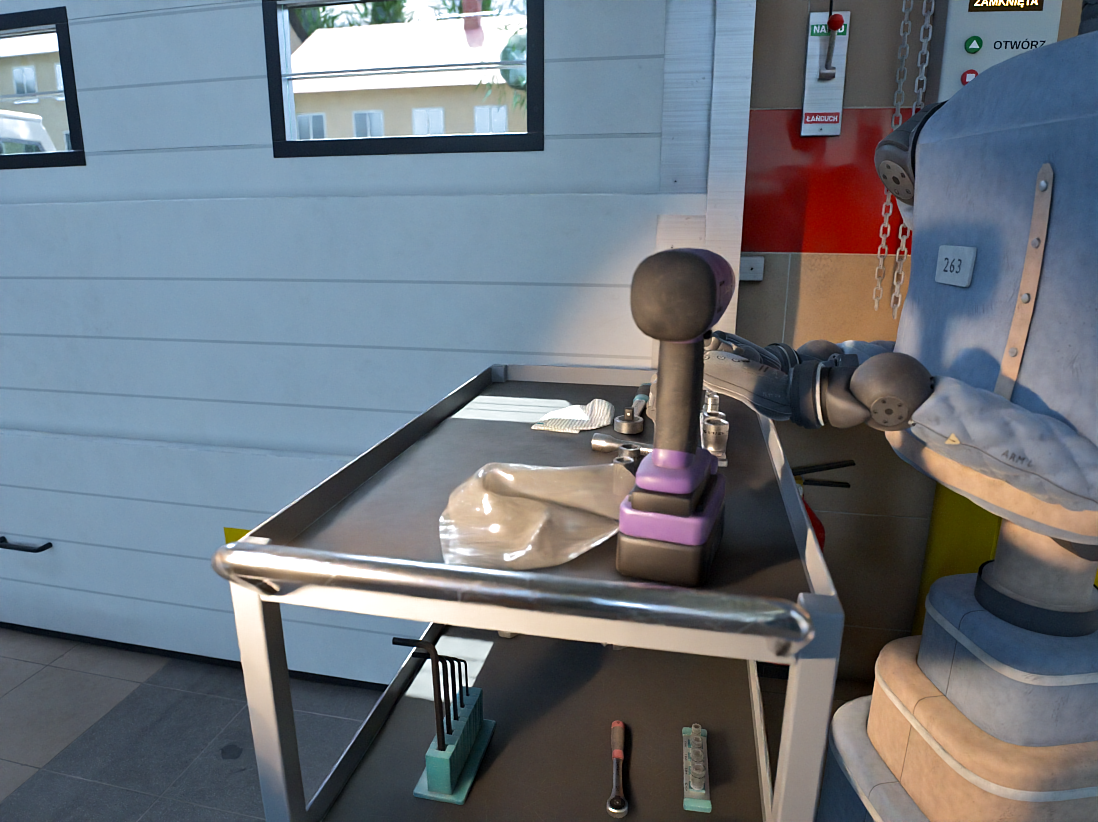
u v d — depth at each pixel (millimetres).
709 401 998
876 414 611
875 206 1457
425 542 646
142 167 1559
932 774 776
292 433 1602
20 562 1834
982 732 747
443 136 1401
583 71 1319
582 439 955
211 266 1536
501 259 1399
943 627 811
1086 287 571
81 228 1581
